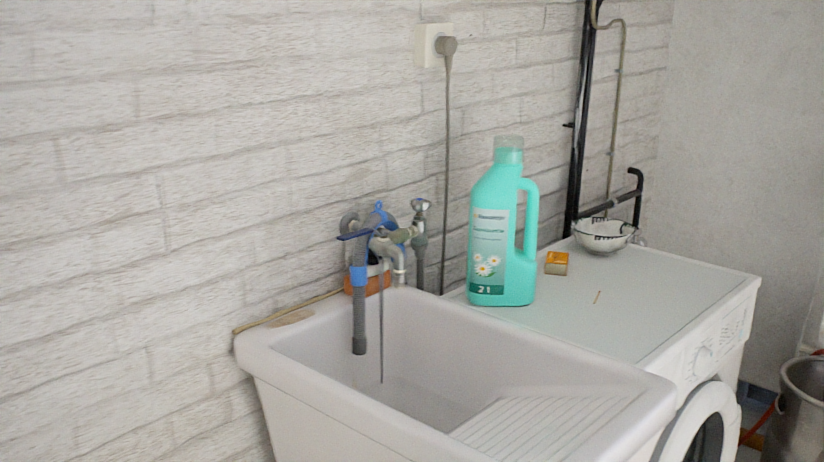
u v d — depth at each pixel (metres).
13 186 1.069
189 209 1.294
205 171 1.298
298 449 1.393
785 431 1.947
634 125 2.456
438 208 1.798
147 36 1.163
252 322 1.447
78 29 1.086
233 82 1.294
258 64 1.328
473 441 1.260
